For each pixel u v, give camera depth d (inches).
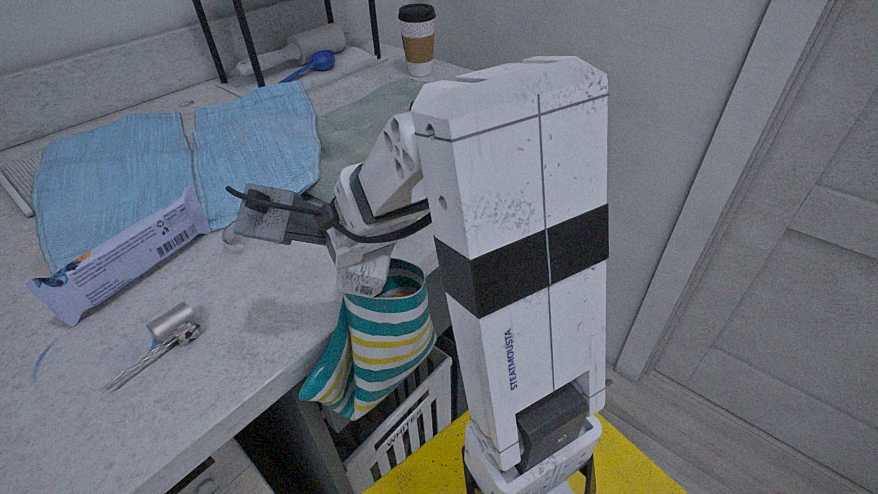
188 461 13.35
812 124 31.86
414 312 15.07
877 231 32.68
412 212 9.05
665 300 44.33
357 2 40.12
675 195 38.56
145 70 29.41
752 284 41.48
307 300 17.06
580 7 35.52
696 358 49.50
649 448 47.91
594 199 5.60
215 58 30.67
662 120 35.98
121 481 12.37
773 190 35.71
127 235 16.76
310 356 15.66
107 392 14.37
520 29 39.84
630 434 49.05
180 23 30.40
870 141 30.72
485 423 6.58
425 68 32.07
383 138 6.08
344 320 16.04
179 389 14.40
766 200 36.43
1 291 17.69
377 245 12.21
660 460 46.98
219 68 31.13
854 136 31.13
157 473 12.63
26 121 26.01
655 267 43.73
